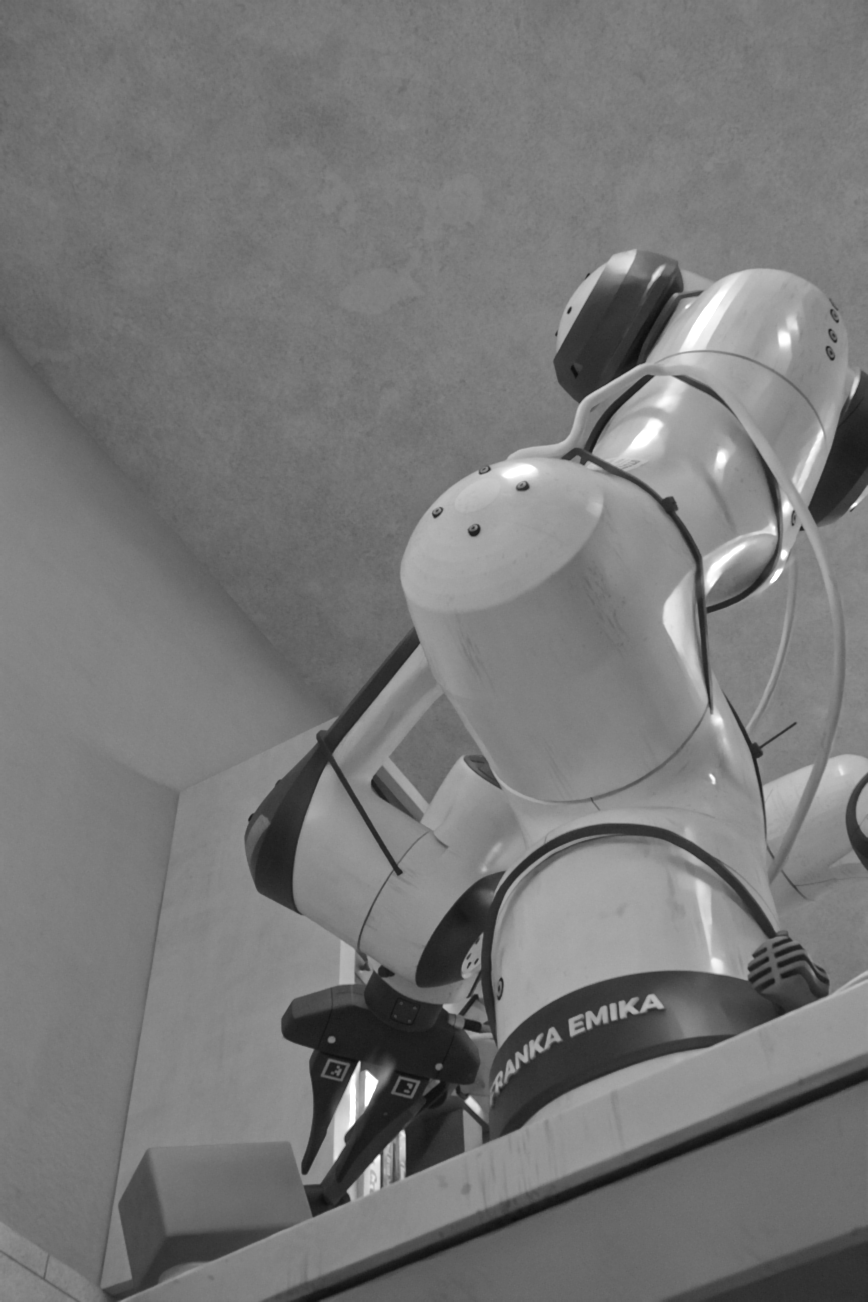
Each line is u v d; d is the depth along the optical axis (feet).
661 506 2.059
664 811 1.769
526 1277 0.856
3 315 7.645
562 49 6.850
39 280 7.527
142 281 7.540
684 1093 0.864
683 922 1.616
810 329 2.471
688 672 2.017
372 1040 3.623
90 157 7.132
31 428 7.543
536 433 8.142
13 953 5.663
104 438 8.117
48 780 6.354
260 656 8.821
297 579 8.744
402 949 3.097
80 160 7.140
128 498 8.173
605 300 2.814
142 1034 6.134
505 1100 1.559
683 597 2.011
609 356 2.805
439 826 3.237
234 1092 5.596
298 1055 5.545
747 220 7.388
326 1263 0.952
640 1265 0.814
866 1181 0.764
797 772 4.187
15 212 7.299
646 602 1.931
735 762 2.092
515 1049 1.581
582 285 2.924
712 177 7.246
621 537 1.913
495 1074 1.614
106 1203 5.521
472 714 2.004
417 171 7.202
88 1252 5.323
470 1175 0.925
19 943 5.720
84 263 7.473
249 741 8.210
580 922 1.644
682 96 6.995
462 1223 0.907
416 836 3.185
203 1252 3.622
